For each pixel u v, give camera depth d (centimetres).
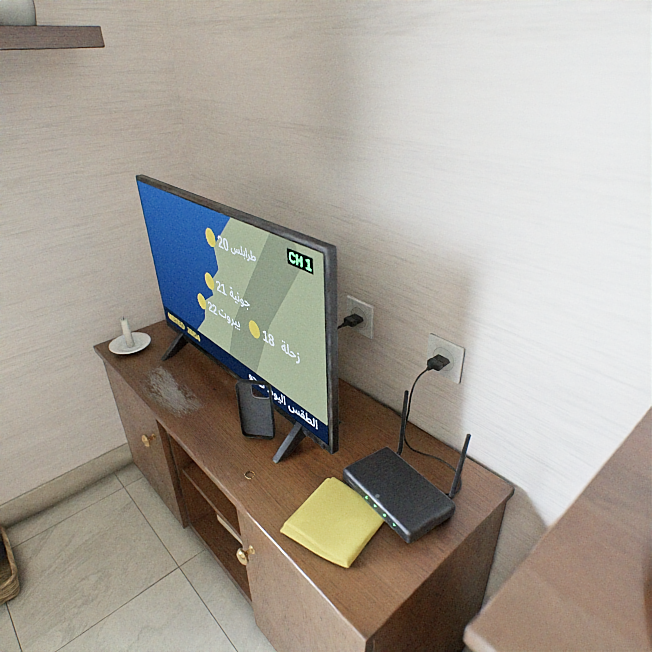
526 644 40.4
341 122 97.6
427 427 110.6
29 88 117.5
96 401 159.3
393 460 97.1
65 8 116.5
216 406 118.3
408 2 77.8
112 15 123.4
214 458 103.4
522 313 82.1
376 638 76.5
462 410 100.5
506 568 107.4
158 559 142.9
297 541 84.8
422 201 89.5
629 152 62.3
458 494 93.6
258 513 91.0
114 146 134.9
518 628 41.5
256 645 121.7
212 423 113.0
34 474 154.1
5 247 126.2
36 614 129.8
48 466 156.3
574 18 61.7
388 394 117.1
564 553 47.4
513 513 99.9
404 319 103.9
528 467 92.7
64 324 143.4
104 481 169.2
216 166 139.7
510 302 83.1
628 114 60.9
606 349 73.5
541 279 77.4
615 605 43.0
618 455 58.4
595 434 79.8
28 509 155.9
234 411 116.6
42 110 120.8
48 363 144.4
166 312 141.1
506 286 82.5
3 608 131.4
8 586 130.0
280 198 122.0
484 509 90.5
